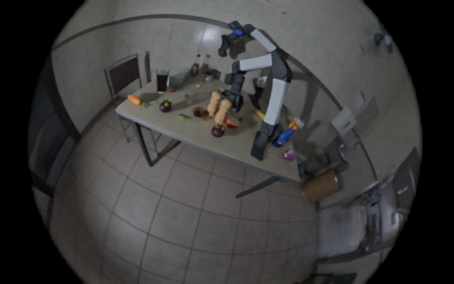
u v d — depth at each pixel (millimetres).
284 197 1354
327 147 1190
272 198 1286
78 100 469
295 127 526
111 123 1015
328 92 728
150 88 562
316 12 247
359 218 1879
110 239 401
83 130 679
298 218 1211
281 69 342
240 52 718
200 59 807
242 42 651
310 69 654
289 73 352
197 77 822
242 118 650
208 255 698
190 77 787
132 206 707
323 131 1062
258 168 522
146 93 527
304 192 1491
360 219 1880
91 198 497
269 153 598
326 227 1226
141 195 805
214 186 1141
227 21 530
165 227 735
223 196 1110
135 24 463
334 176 1059
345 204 1556
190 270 549
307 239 1019
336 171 1127
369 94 462
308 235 1065
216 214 974
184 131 480
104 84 805
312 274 547
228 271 626
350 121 728
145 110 462
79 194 412
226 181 1223
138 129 581
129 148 987
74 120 486
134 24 459
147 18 448
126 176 826
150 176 943
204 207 978
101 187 624
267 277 611
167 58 806
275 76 373
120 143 961
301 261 771
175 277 451
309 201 1407
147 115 451
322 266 550
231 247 805
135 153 993
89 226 323
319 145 1235
